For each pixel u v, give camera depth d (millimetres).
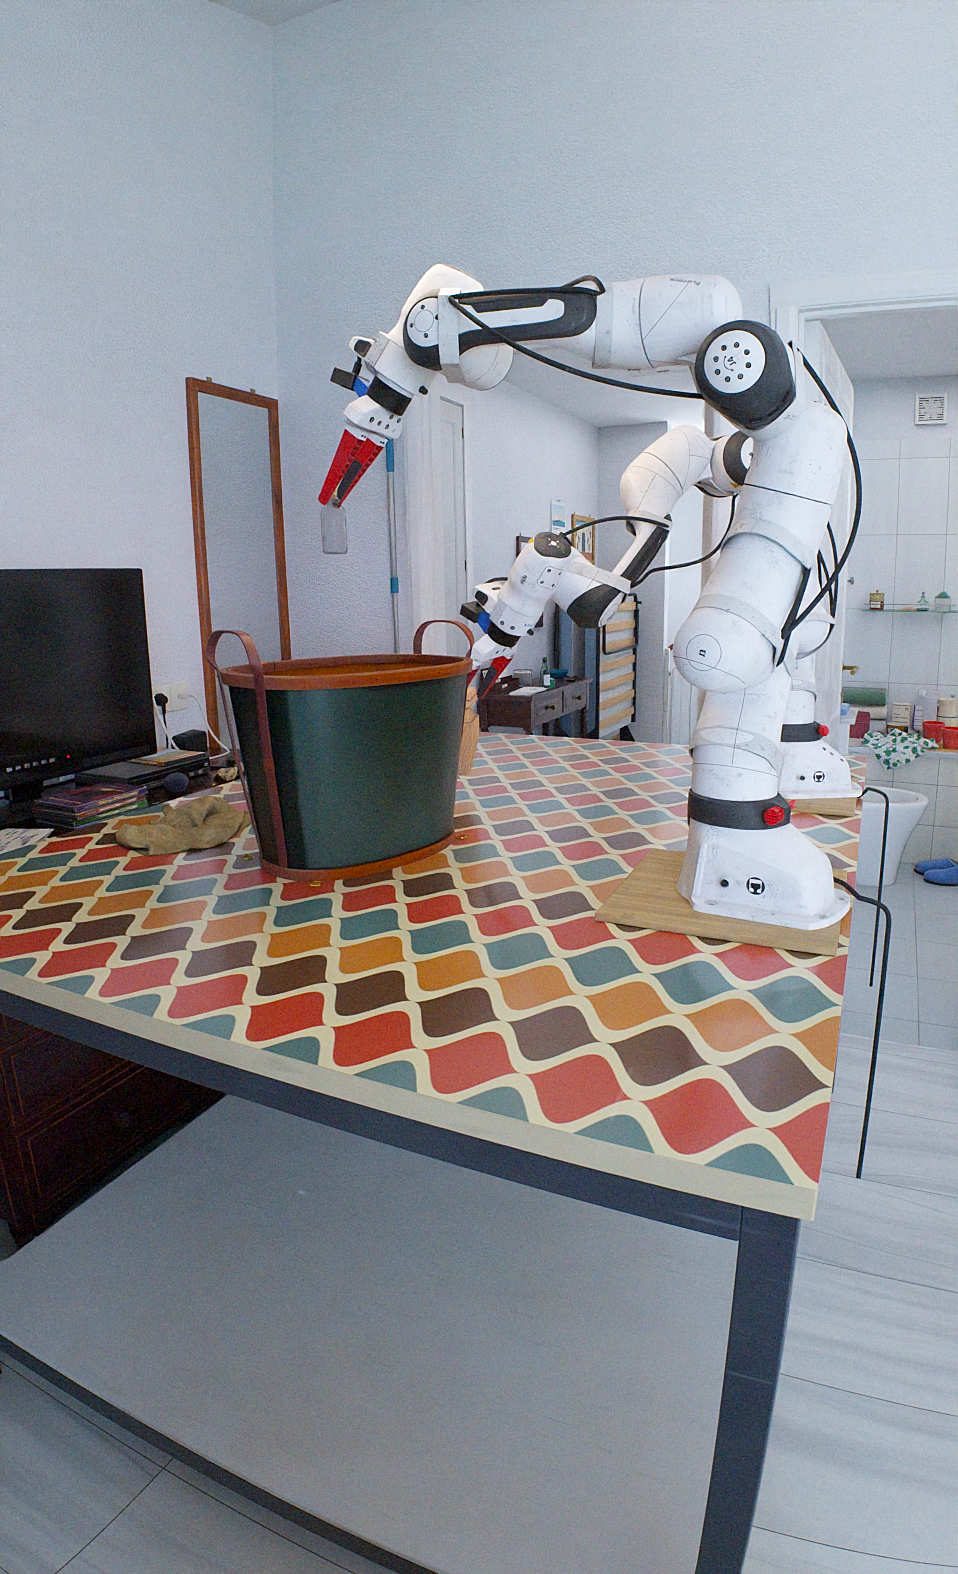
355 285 2608
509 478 4504
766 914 1024
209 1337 1185
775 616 982
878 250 1979
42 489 2034
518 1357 1161
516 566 1450
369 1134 749
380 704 1192
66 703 1878
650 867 1229
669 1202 634
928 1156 1899
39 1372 1139
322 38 2497
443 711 1290
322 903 1136
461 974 922
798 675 1622
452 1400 1088
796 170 2020
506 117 2305
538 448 4831
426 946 995
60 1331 1174
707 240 2147
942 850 3908
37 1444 1180
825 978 896
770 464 961
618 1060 749
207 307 2475
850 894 1138
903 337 3492
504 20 2249
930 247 1928
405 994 878
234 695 1210
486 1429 1042
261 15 2464
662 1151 623
